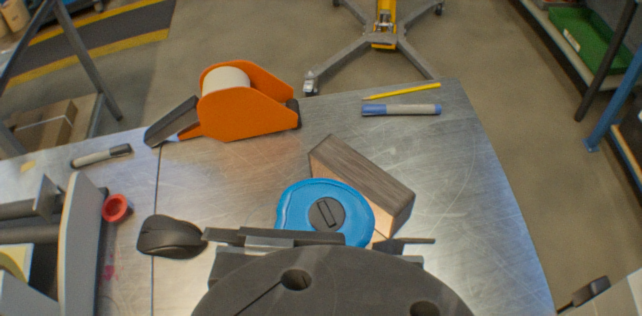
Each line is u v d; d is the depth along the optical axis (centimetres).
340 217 27.5
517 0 232.5
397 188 48.8
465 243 51.0
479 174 57.3
